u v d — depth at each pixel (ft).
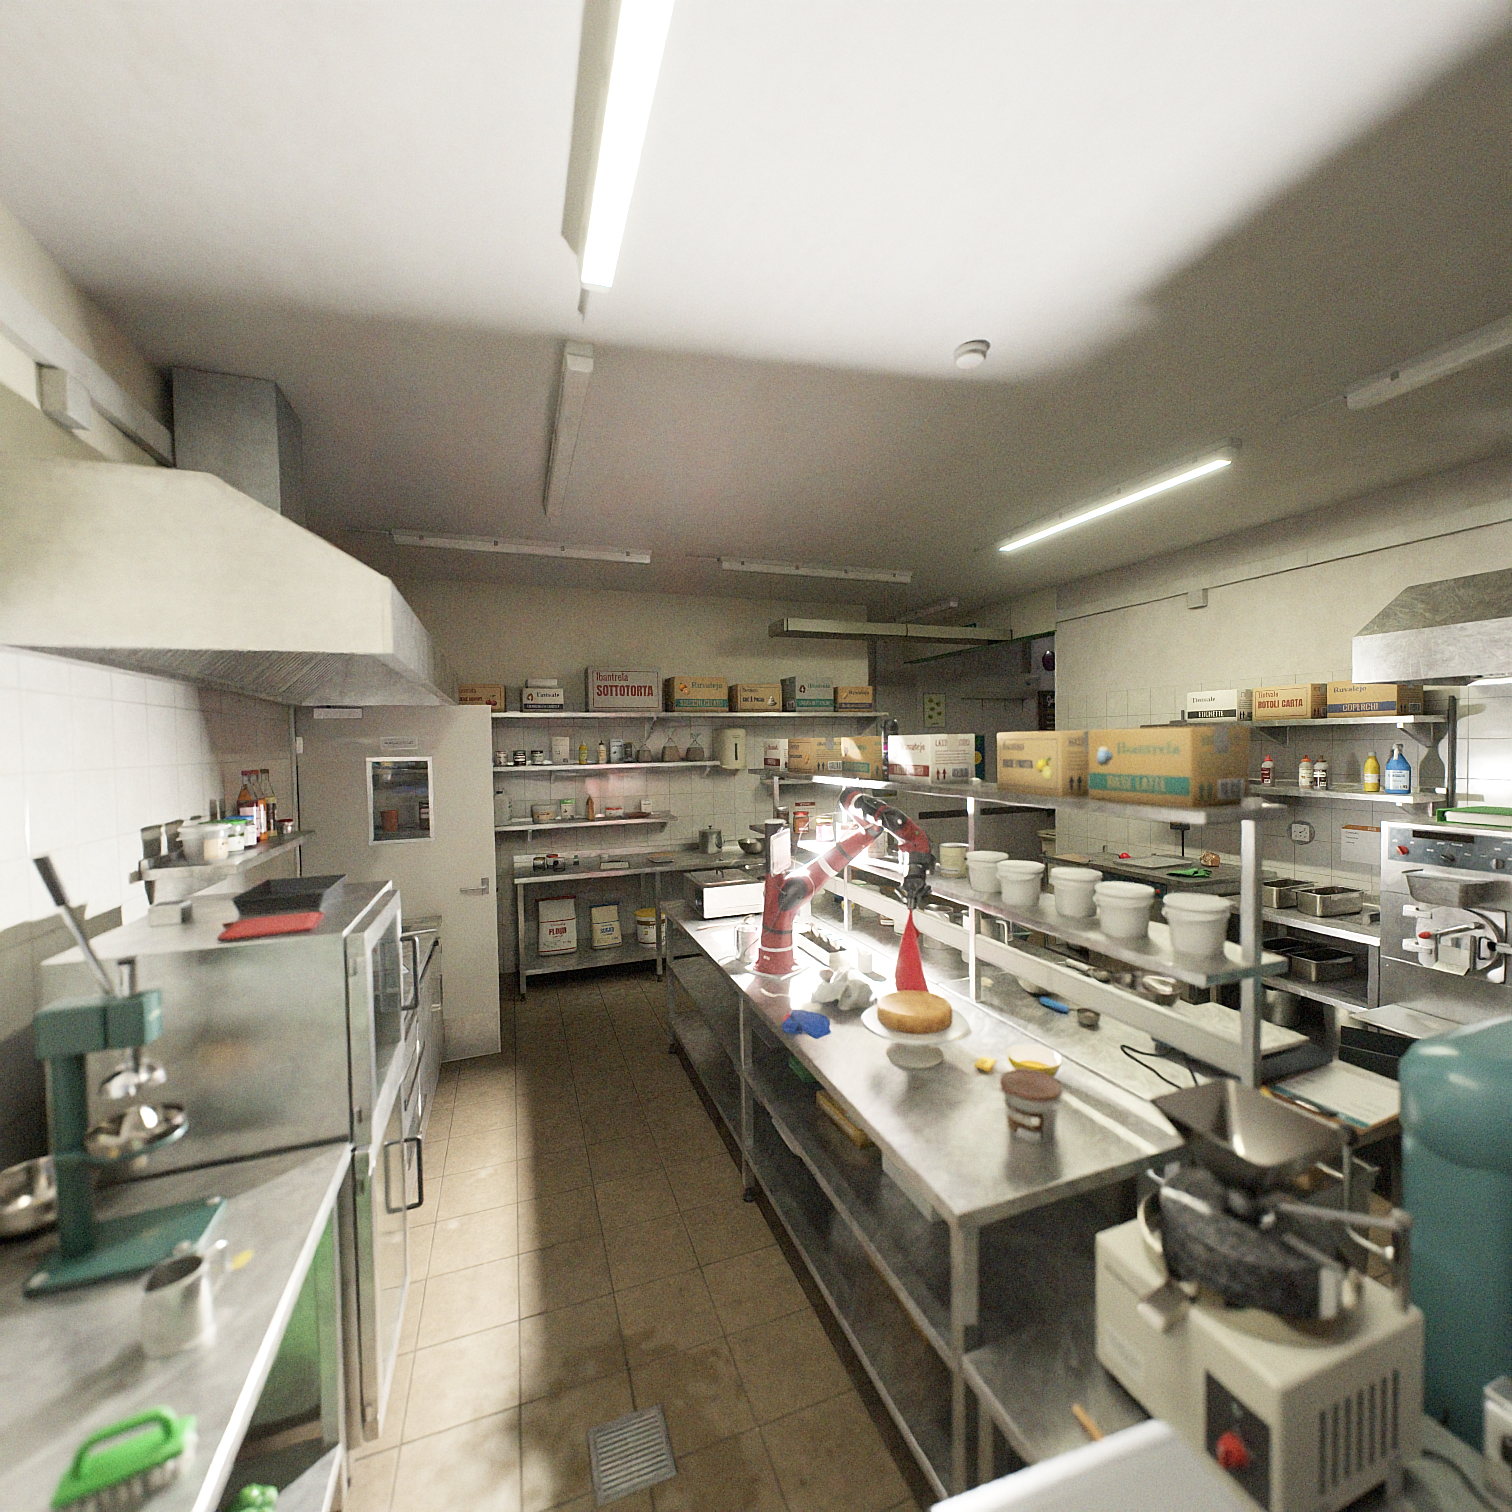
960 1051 6.715
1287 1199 4.042
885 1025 6.464
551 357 7.543
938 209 5.531
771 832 9.063
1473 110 4.730
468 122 4.689
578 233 5.723
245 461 7.836
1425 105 4.686
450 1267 7.894
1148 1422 3.963
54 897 4.218
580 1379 6.471
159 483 4.982
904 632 19.339
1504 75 4.481
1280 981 11.865
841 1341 6.832
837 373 7.973
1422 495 11.630
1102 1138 5.221
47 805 5.582
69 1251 4.089
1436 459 10.809
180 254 5.885
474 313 6.755
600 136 4.560
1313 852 13.326
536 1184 9.362
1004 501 12.385
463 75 4.360
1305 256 6.151
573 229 5.678
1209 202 5.507
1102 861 15.356
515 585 18.046
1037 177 5.232
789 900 8.902
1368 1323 3.585
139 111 4.567
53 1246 4.268
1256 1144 4.069
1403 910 9.718
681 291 6.480
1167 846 16.300
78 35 4.077
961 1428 4.574
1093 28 4.138
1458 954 9.111
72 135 4.735
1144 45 4.245
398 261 6.015
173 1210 4.506
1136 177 5.248
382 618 5.510
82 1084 4.136
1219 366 7.965
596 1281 7.650
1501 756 10.759
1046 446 10.074
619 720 19.041
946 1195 4.600
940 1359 5.824
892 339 7.315
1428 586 10.077
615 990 16.701
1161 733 5.157
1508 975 8.784
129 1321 3.695
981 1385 4.228
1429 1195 4.229
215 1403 3.221
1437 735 11.496
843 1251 7.075
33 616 4.751
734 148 4.930
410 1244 8.271
